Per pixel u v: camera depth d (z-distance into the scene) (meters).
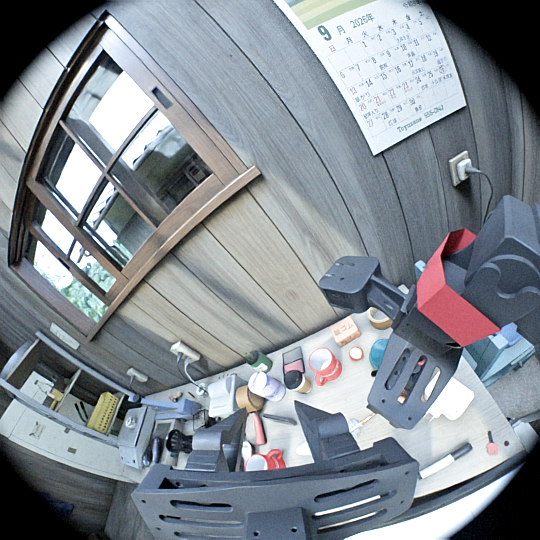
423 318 0.091
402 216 0.481
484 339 0.274
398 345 0.132
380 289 0.138
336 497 0.054
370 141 0.367
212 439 0.095
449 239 0.089
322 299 0.651
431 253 0.553
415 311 0.094
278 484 0.055
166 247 0.502
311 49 0.254
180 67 0.266
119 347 0.812
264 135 0.373
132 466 0.643
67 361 0.980
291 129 0.365
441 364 0.109
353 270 0.156
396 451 0.066
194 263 0.556
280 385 0.617
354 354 0.533
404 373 0.116
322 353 0.582
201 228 0.497
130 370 0.903
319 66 0.277
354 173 0.420
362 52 0.244
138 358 0.862
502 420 0.186
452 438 0.238
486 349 0.273
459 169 0.360
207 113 0.336
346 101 0.317
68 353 0.904
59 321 0.711
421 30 0.183
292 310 0.674
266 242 0.527
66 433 1.106
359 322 0.638
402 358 0.138
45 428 0.961
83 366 0.922
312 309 0.675
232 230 0.504
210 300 0.640
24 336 0.847
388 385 0.127
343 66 0.269
